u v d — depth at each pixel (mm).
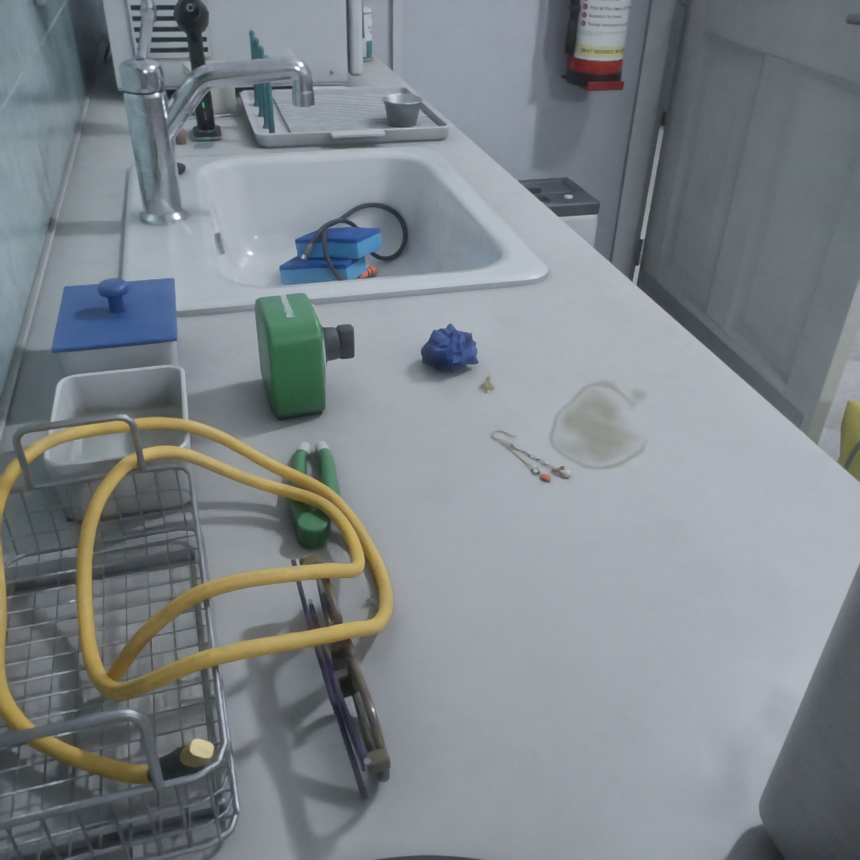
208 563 501
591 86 2110
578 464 597
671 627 470
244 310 785
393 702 422
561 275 877
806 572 511
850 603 289
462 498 561
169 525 529
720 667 447
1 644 426
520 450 607
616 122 2372
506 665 444
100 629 445
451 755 398
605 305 819
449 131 1346
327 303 804
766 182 1996
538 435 626
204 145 1235
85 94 1450
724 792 386
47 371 682
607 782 388
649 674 442
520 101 2263
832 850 314
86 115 1359
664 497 568
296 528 530
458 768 392
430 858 349
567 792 384
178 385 602
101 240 918
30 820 307
